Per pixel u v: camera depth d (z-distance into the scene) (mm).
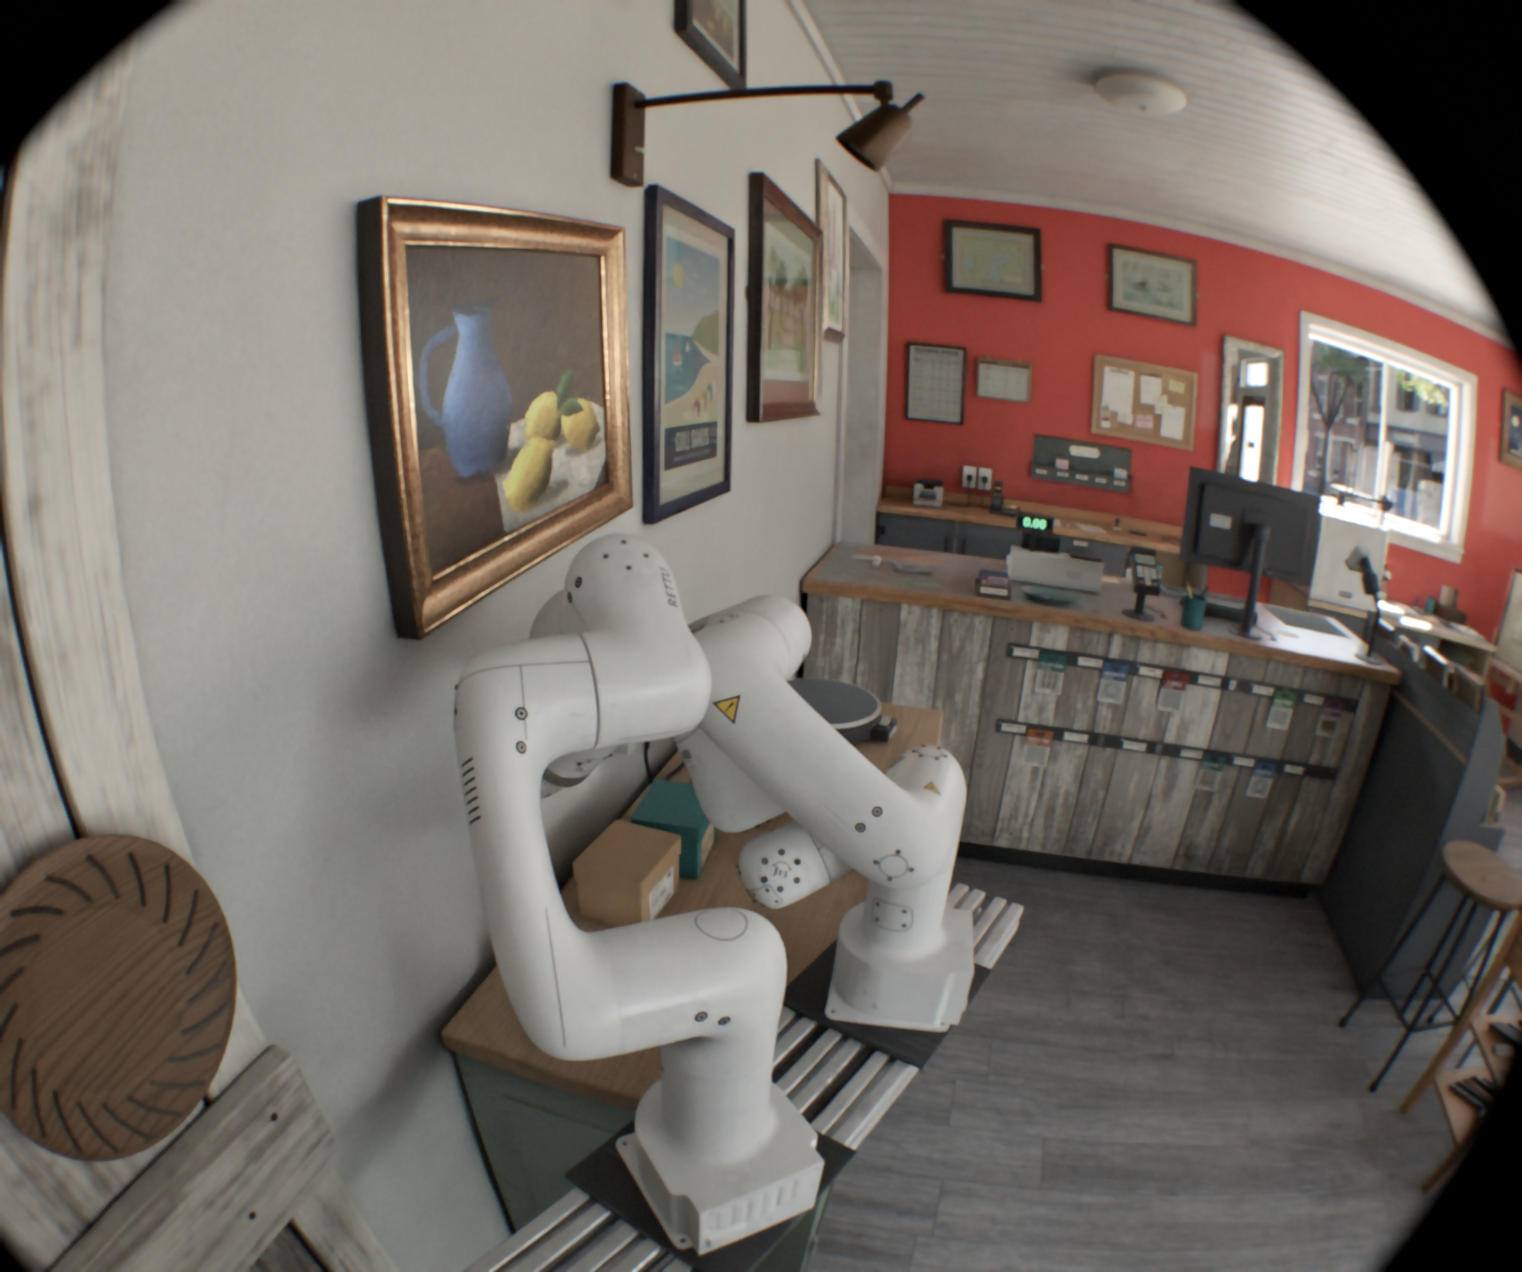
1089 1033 1798
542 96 693
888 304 3826
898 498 4181
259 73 356
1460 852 1300
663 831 1027
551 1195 892
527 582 901
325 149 451
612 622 536
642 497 1178
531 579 909
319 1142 521
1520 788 2734
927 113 2391
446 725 787
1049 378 3697
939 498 3914
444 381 661
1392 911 1640
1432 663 1617
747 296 1510
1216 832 2204
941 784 649
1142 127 1997
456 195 621
